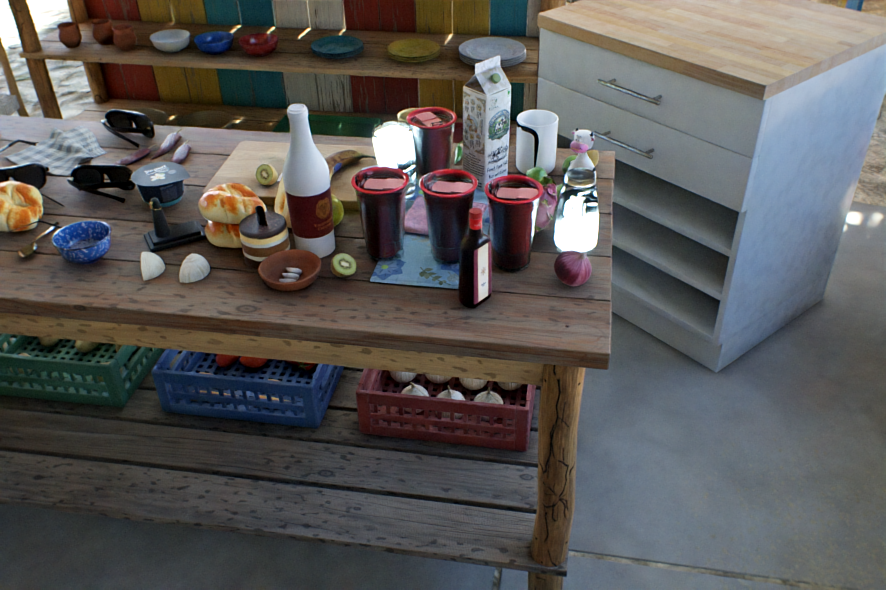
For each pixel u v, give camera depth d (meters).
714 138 2.180
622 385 2.527
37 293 1.483
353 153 1.805
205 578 2.008
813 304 2.830
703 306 2.614
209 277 1.512
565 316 1.394
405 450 1.972
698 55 2.168
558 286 1.466
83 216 1.704
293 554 2.057
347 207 1.696
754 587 1.957
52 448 1.996
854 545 2.048
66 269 1.544
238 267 1.538
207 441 2.001
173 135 1.976
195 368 2.201
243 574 2.014
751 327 2.582
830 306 2.826
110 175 1.772
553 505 1.589
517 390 2.103
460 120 3.594
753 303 2.512
